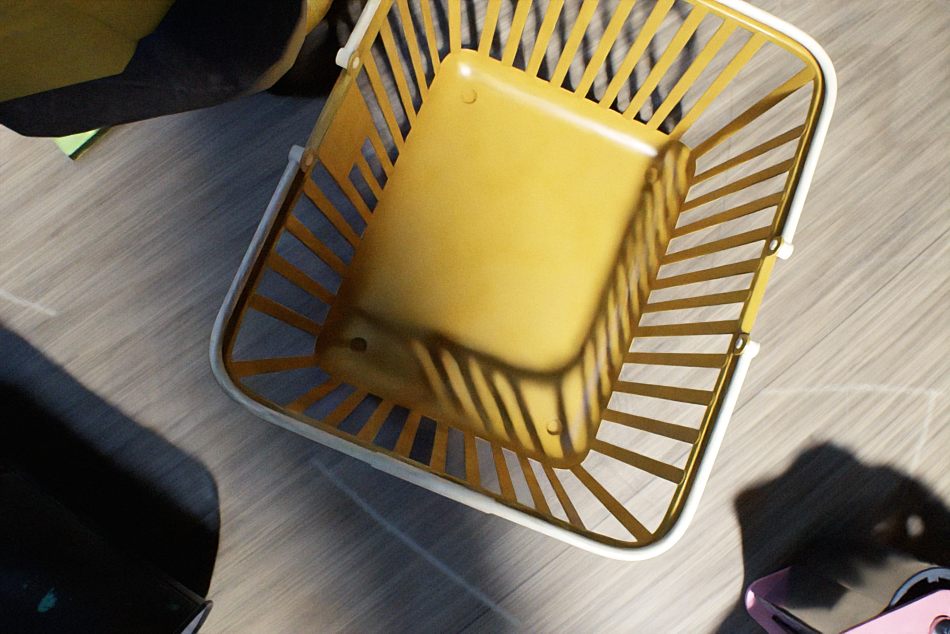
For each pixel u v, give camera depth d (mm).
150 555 235
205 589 235
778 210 184
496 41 266
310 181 176
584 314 252
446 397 245
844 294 267
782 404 260
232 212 250
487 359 248
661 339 259
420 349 246
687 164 256
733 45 274
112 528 235
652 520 251
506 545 246
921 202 275
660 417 256
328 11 261
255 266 169
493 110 258
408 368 245
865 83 278
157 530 236
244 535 239
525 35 267
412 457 246
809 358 263
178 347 243
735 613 250
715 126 270
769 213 268
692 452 175
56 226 244
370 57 181
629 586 248
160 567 235
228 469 240
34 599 157
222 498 239
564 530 166
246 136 253
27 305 240
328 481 243
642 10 273
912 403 265
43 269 242
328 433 164
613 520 250
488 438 238
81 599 164
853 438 261
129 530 235
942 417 266
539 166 257
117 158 248
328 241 252
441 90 253
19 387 237
